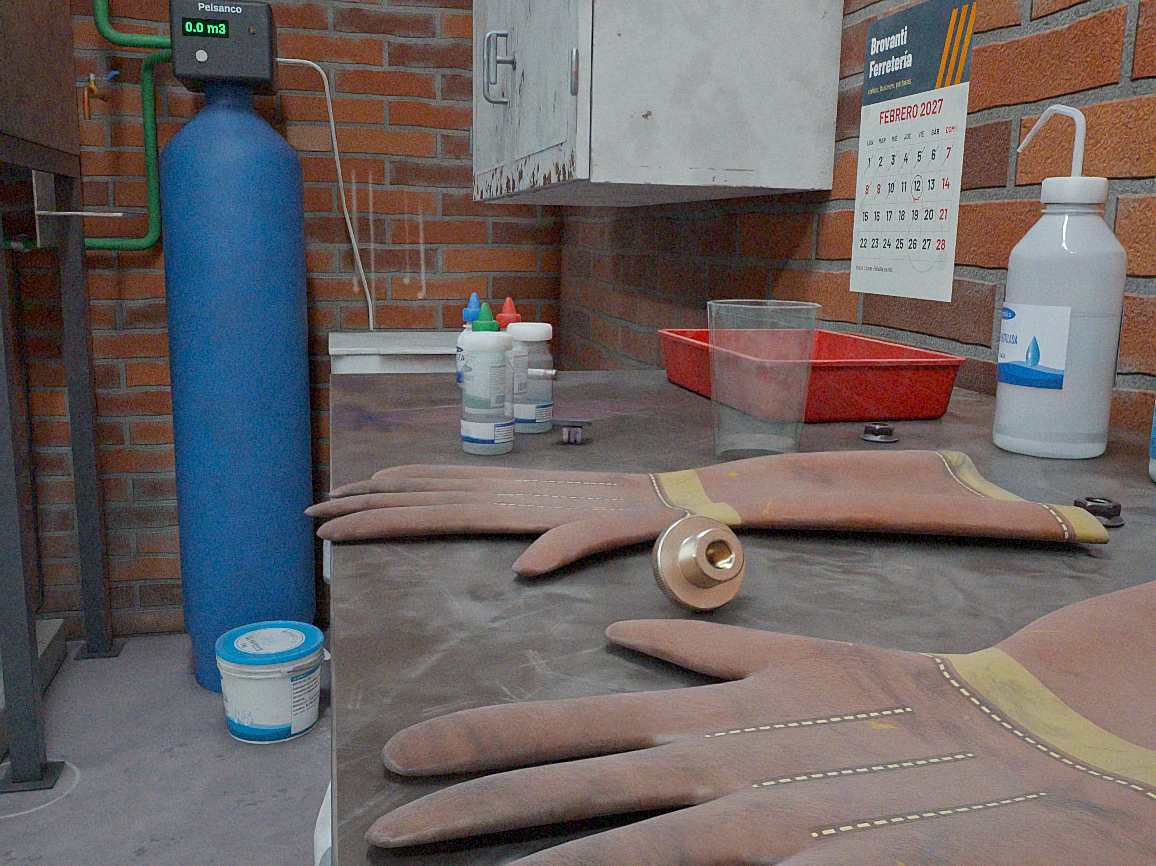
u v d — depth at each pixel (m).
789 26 1.223
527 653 0.351
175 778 2.016
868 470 0.580
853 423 0.809
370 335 2.521
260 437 2.275
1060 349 0.672
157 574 2.692
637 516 0.475
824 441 0.734
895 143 1.125
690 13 1.195
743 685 0.305
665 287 1.916
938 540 0.494
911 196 1.097
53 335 2.531
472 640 0.362
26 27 2.001
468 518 0.477
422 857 0.235
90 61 2.439
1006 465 0.666
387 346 2.282
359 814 0.252
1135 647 0.329
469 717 0.276
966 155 1.004
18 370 2.528
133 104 2.477
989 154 0.969
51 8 2.188
